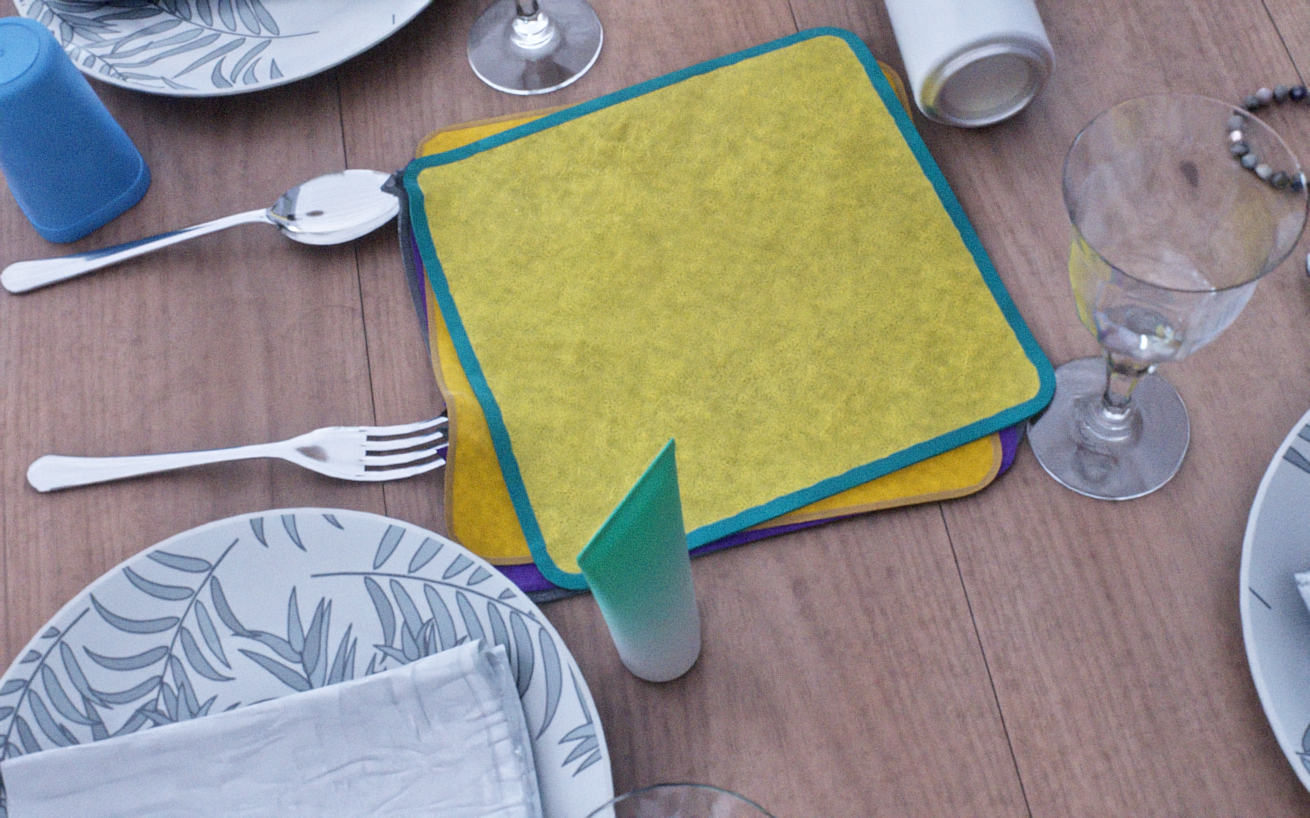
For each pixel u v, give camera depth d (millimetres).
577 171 799
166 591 702
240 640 697
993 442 713
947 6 755
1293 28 810
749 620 689
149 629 698
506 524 714
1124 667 664
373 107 839
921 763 653
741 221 777
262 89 823
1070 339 739
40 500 747
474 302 769
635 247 775
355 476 734
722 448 721
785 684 674
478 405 734
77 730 681
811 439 719
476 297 770
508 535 712
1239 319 735
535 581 702
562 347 753
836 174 785
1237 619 669
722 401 732
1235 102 792
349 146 828
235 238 808
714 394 734
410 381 759
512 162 806
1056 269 757
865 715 665
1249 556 656
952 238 762
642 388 739
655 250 773
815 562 698
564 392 741
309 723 661
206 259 803
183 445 754
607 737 670
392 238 799
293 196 804
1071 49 817
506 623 678
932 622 681
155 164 835
